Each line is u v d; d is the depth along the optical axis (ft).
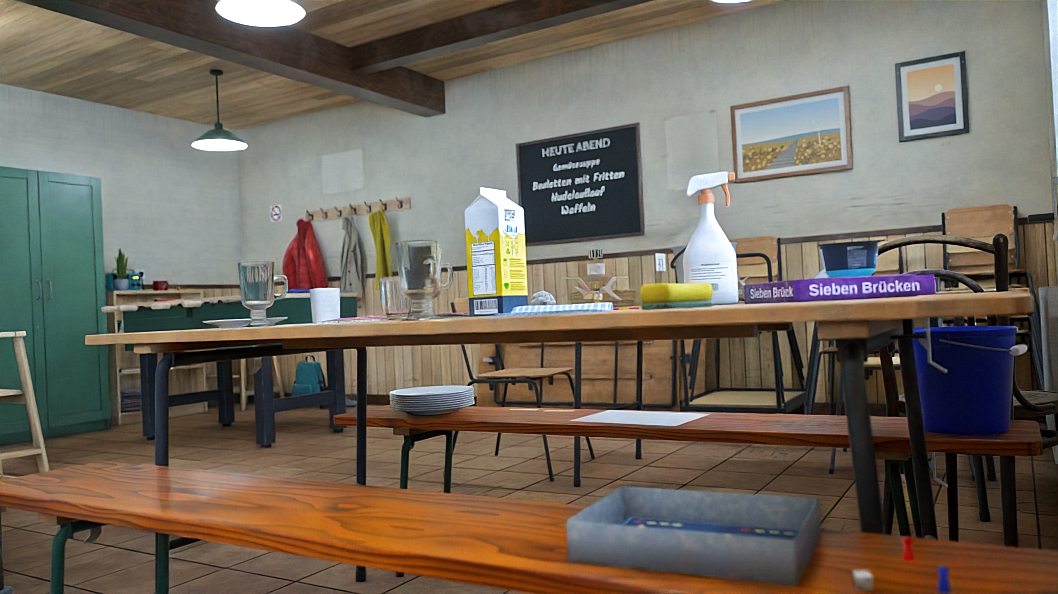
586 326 3.768
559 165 19.237
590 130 18.865
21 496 4.752
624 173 18.363
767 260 14.153
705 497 3.365
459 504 3.996
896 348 13.846
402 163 21.834
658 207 18.011
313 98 22.082
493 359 19.668
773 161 16.633
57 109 20.578
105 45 17.187
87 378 19.405
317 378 22.757
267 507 4.131
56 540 4.730
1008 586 2.551
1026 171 14.368
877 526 3.285
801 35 16.350
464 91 20.727
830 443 5.494
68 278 19.130
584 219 18.912
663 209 17.950
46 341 18.603
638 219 18.200
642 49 18.155
